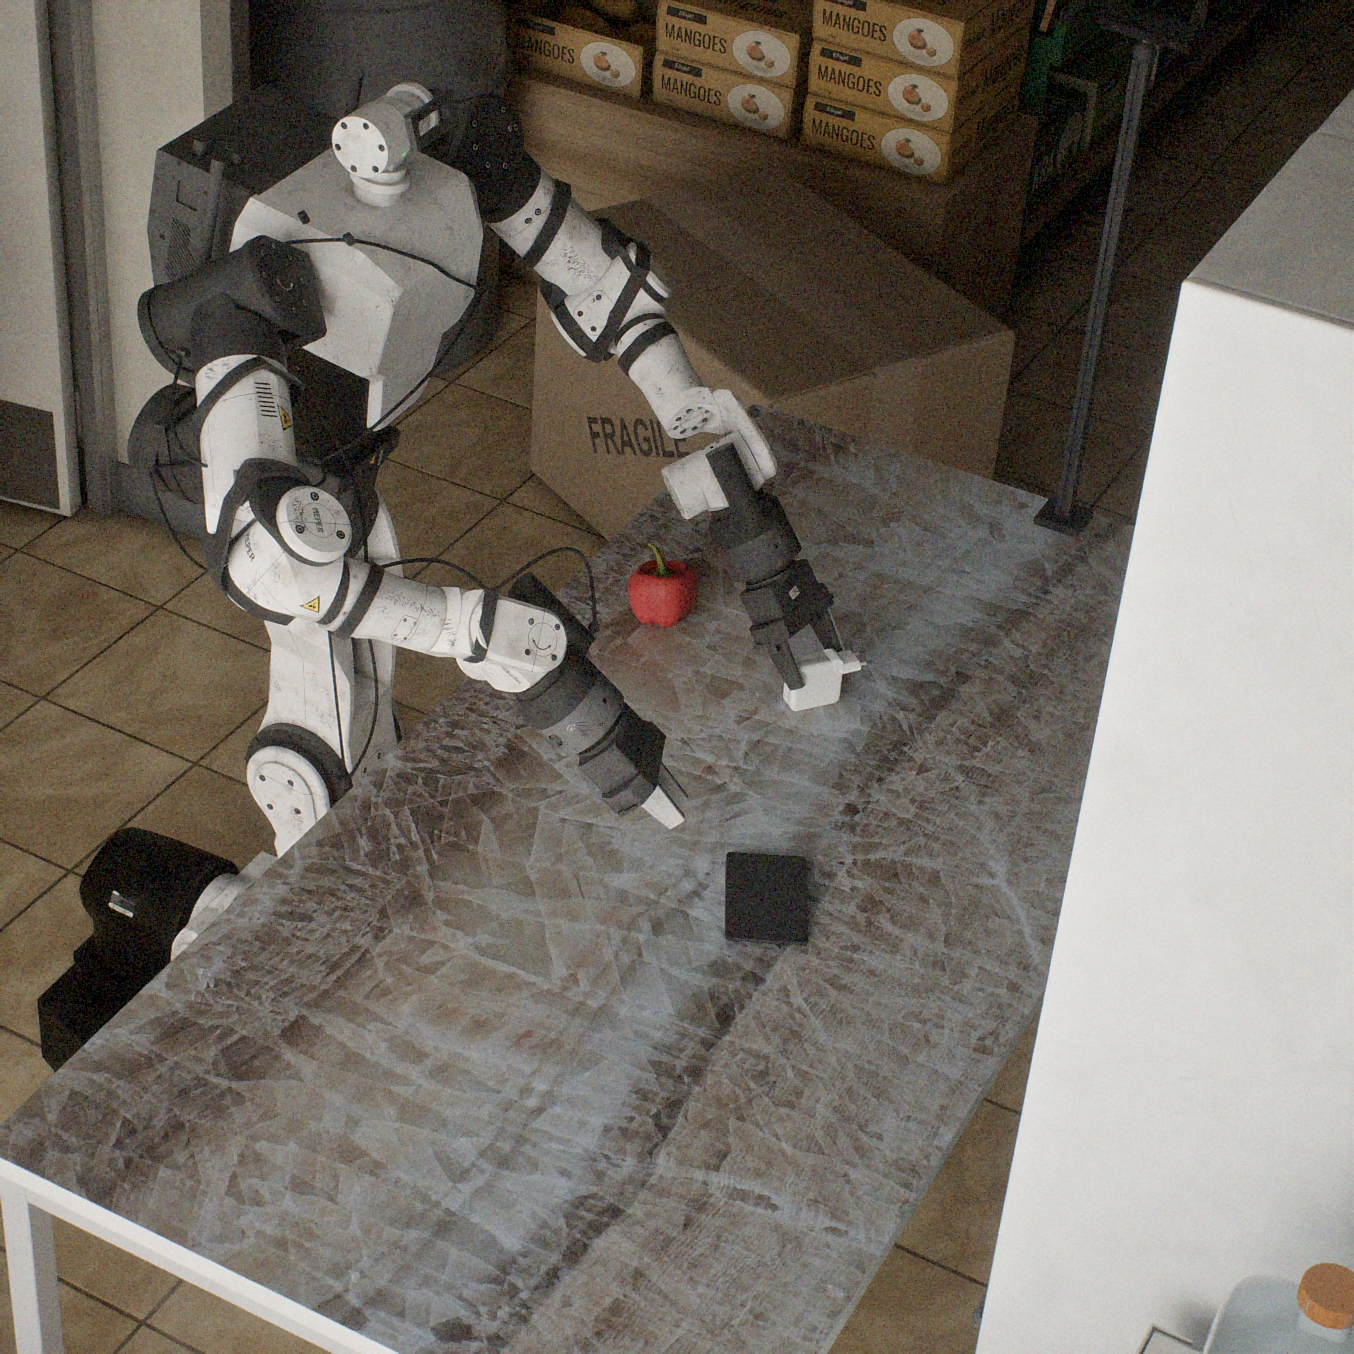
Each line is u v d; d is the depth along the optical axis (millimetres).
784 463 3555
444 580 4676
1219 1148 2101
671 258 4610
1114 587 3363
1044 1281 2267
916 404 4428
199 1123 2516
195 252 2829
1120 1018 2088
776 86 5145
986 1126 3679
